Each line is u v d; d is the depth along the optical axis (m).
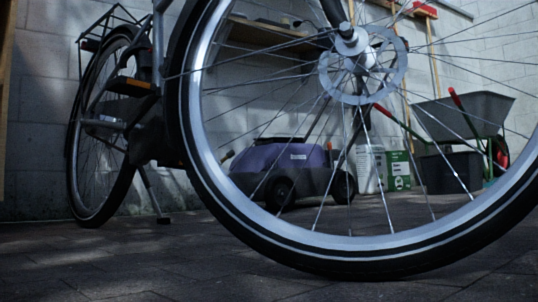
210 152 0.742
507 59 4.566
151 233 1.234
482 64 4.787
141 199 1.966
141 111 1.036
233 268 0.700
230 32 2.369
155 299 0.518
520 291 0.431
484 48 4.787
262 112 2.552
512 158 4.405
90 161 1.851
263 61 2.640
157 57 1.269
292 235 0.615
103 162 1.888
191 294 0.539
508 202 0.509
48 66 1.814
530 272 0.501
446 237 0.522
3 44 1.358
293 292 0.529
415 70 3.804
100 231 1.296
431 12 4.054
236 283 0.592
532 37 4.372
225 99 2.398
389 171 2.937
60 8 1.898
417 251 0.528
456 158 2.110
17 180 1.638
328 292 0.520
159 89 1.003
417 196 2.198
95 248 0.950
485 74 4.748
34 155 1.703
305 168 1.987
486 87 4.723
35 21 1.813
